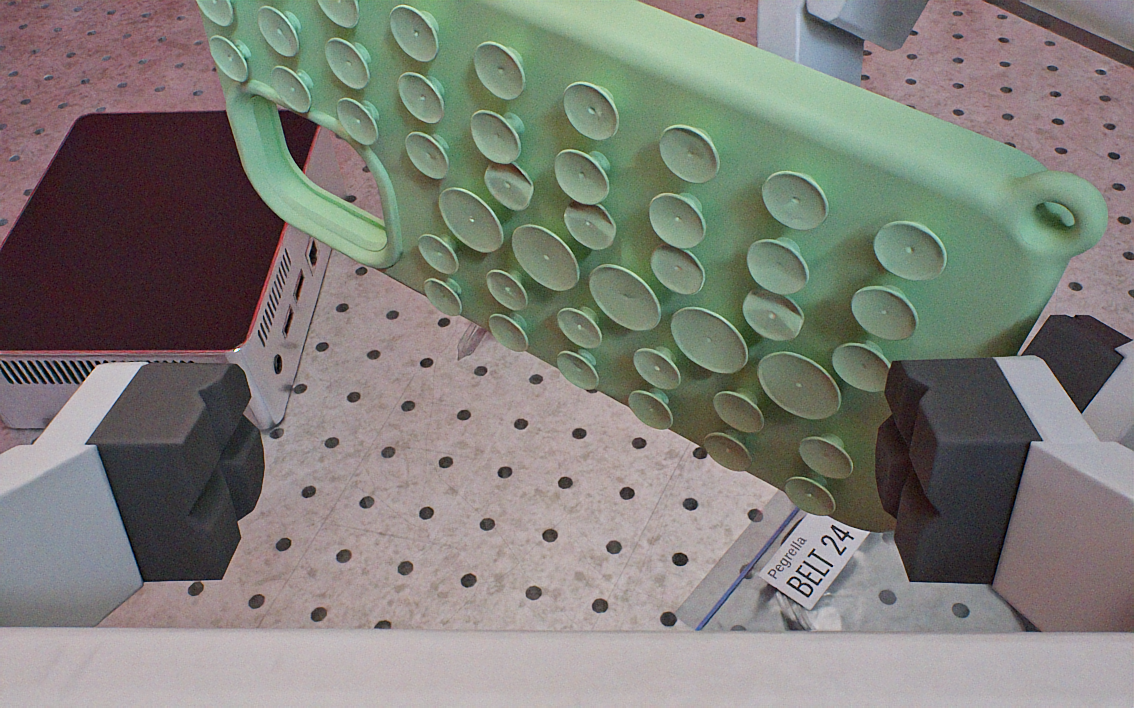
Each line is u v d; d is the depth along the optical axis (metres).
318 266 0.486
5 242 0.447
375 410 0.441
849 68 0.151
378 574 0.389
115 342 0.403
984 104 0.556
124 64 0.630
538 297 0.182
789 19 0.139
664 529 0.394
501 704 0.057
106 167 0.477
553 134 0.151
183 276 0.426
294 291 0.452
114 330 0.408
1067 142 0.531
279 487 0.417
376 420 0.437
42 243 0.445
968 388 0.099
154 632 0.064
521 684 0.058
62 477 0.093
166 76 0.618
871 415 0.152
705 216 0.144
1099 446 0.090
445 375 0.451
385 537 0.399
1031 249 0.118
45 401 0.427
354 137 0.175
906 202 0.123
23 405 0.429
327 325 0.475
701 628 0.365
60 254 0.439
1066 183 0.112
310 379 0.454
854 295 0.133
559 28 0.137
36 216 0.457
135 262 0.433
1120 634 0.062
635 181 0.148
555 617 0.373
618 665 0.060
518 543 0.394
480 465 0.419
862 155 0.123
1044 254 0.118
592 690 0.058
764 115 0.127
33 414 0.434
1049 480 0.091
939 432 0.093
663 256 0.150
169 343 0.401
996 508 0.096
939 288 0.129
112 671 0.060
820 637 0.062
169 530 0.101
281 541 0.403
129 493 0.099
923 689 0.057
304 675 0.060
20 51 0.646
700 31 0.135
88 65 0.631
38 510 0.092
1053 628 0.095
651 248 0.155
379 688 0.058
